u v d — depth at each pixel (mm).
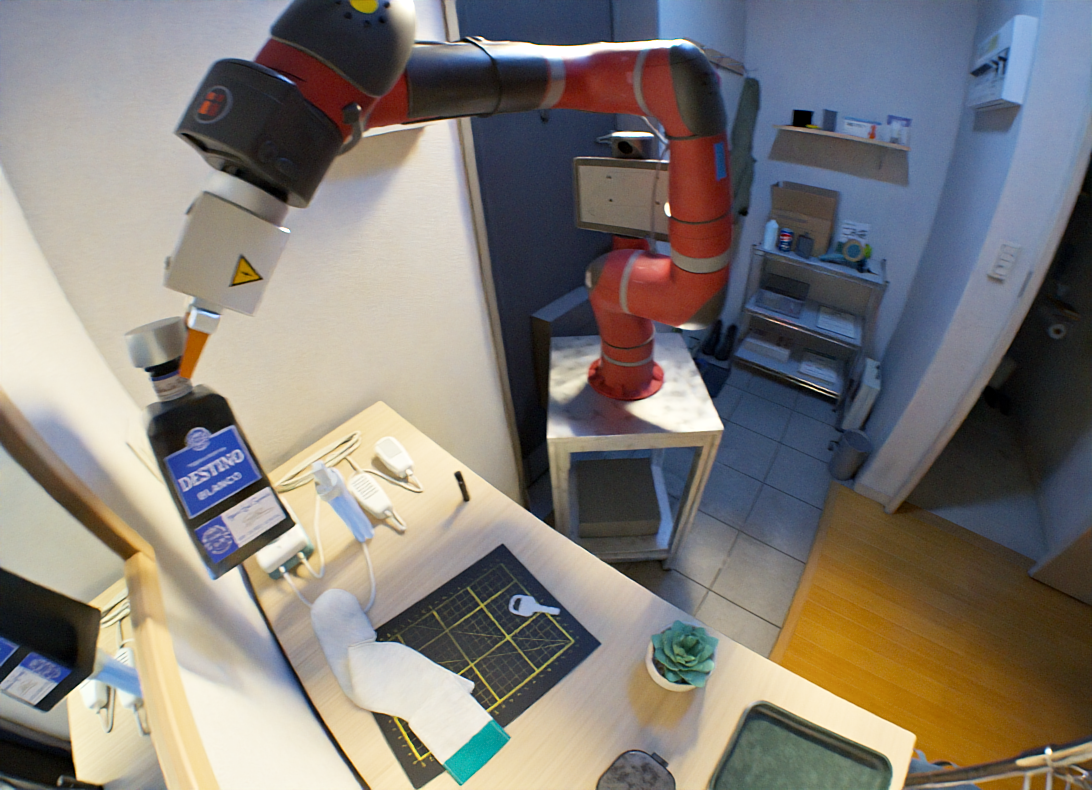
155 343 170
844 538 1286
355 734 289
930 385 1047
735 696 298
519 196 1047
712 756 257
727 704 294
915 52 1024
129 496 266
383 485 564
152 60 272
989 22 640
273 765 183
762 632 1075
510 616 396
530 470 1642
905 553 1163
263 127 152
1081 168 428
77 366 273
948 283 1012
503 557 458
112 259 332
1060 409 1143
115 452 282
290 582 417
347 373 688
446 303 812
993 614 851
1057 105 422
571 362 1121
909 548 1175
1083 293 1071
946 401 1021
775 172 1817
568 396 1001
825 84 1388
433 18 519
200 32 297
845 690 852
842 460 1459
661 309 707
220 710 185
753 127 1522
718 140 428
